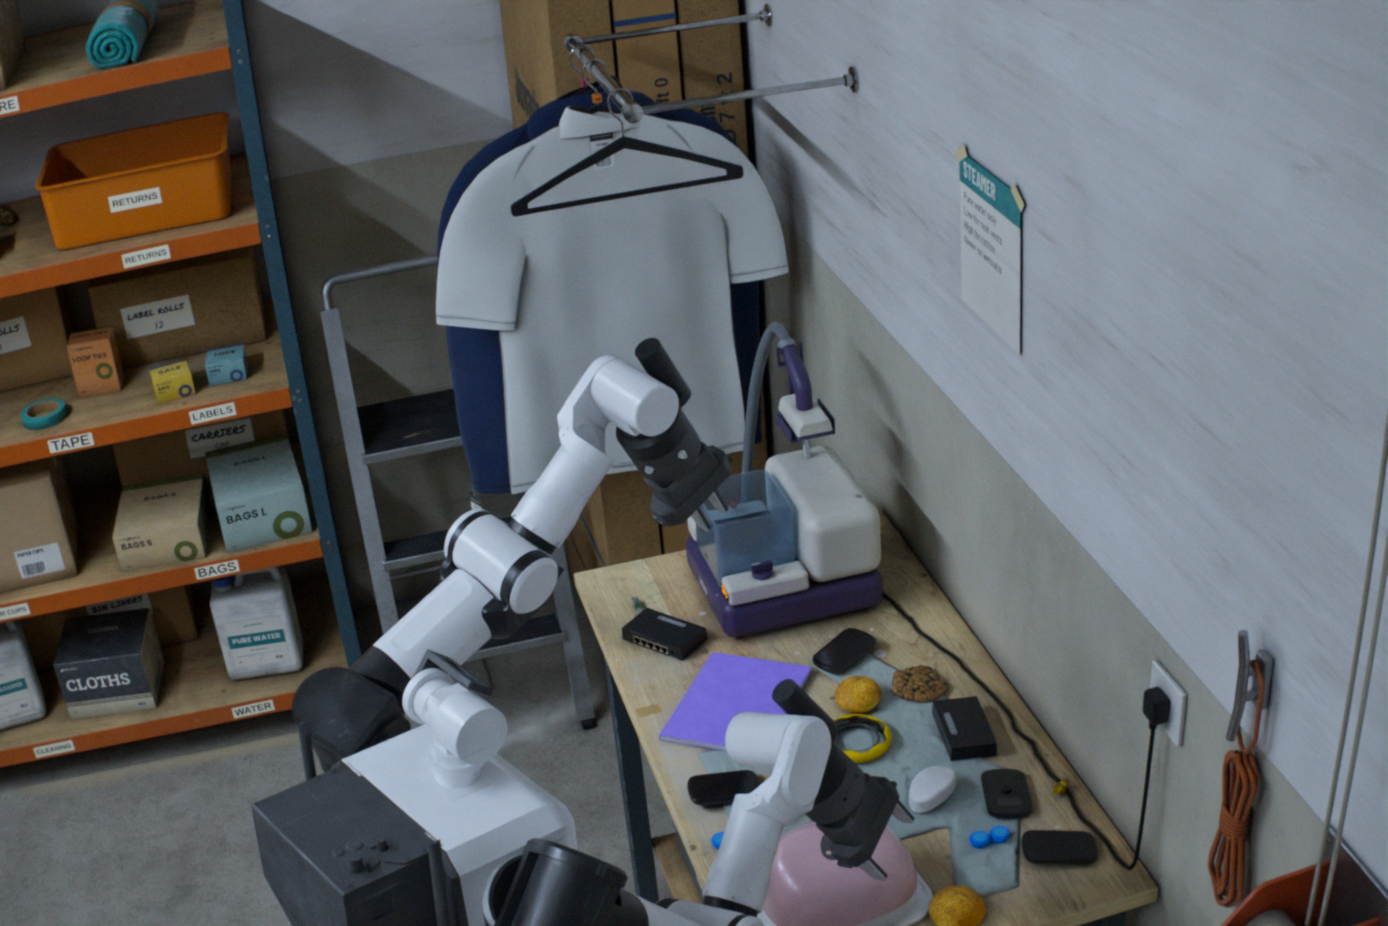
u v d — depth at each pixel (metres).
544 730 4.074
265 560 3.852
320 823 1.817
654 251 3.268
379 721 1.991
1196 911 2.243
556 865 1.734
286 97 3.891
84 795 3.922
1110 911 2.333
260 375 3.747
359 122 3.973
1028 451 2.527
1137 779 2.362
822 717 2.122
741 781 2.578
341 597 3.954
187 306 3.811
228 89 3.840
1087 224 2.183
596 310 3.306
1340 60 1.560
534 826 1.839
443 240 3.169
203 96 3.829
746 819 2.030
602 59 3.416
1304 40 1.612
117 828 3.815
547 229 3.187
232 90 3.844
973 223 2.541
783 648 2.896
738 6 3.454
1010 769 2.567
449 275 3.201
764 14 3.314
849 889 2.270
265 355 3.835
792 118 3.320
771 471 3.025
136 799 3.906
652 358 2.157
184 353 3.860
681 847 3.347
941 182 2.643
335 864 1.755
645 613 2.966
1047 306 2.358
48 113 3.729
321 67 3.884
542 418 3.363
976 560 2.829
